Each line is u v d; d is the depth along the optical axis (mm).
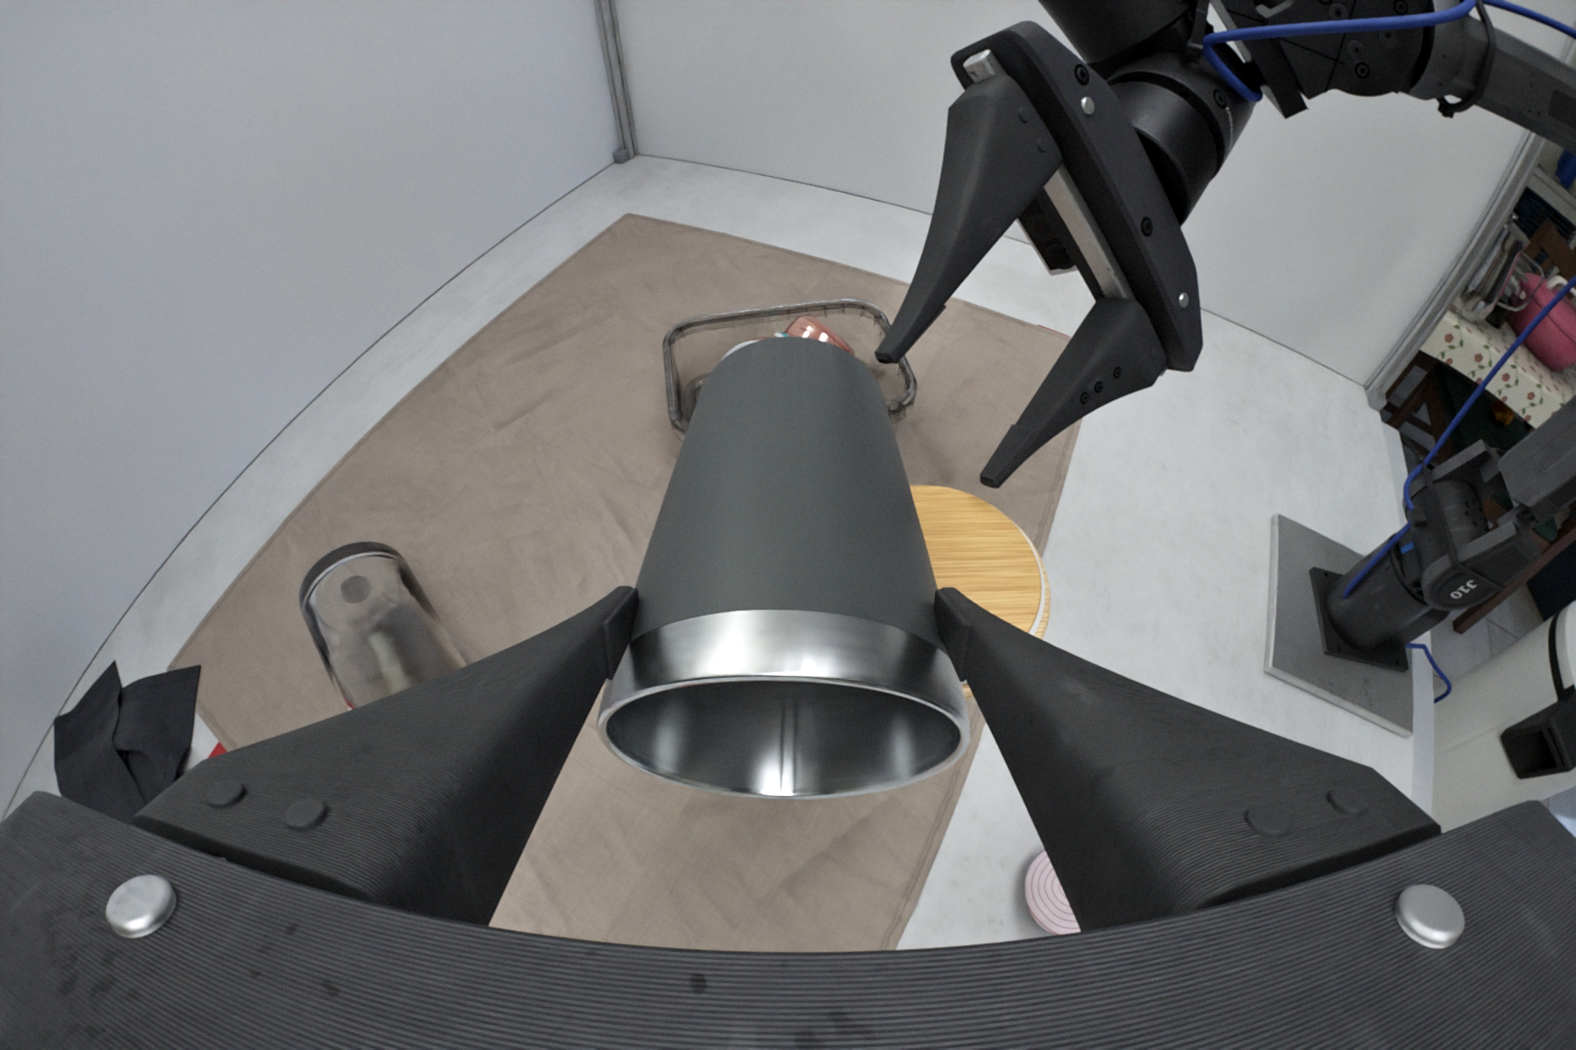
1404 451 1479
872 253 672
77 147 248
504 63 590
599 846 344
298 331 526
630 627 124
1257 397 545
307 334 537
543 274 672
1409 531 319
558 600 437
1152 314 211
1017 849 336
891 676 107
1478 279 605
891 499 145
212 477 491
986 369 560
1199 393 546
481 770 62
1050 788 69
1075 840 61
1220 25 391
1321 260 499
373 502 492
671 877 334
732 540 126
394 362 599
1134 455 502
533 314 627
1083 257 213
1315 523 457
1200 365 570
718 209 738
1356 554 426
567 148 746
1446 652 1101
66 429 332
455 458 516
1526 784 551
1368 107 357
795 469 139
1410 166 367
